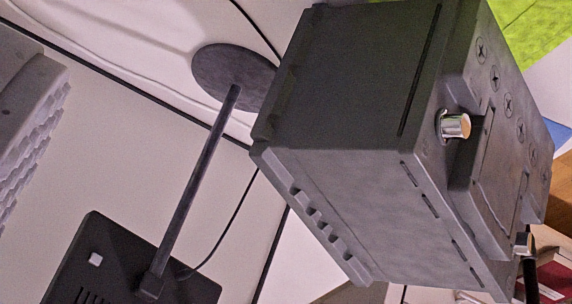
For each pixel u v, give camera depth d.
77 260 0.890
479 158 0.784
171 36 1.059
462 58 0.781
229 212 1.136
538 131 0.926
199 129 1.177
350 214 0.855
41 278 1.004
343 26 0.884
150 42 1.082
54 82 0.082
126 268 0.916
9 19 1.142
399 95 0.784
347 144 0.771
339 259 0.920
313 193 0.851
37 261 1.011
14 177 0.081
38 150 0.094
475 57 0.795
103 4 1.053
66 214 1.051
